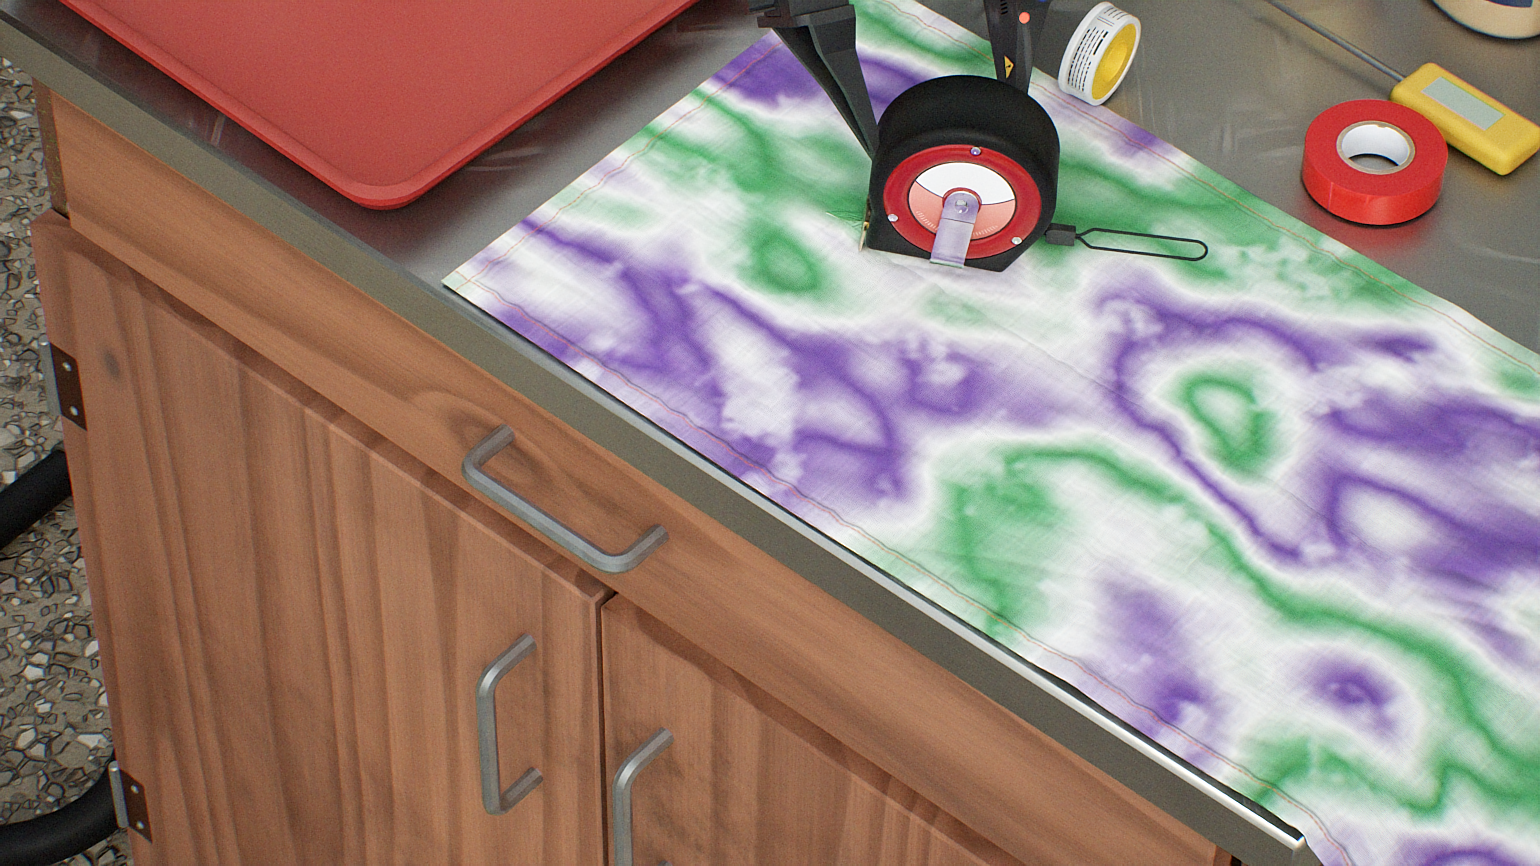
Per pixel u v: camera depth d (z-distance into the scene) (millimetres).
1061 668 1809
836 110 2060
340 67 2075
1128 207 2015
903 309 1964
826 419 1913
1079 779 1869
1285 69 2091
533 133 2048
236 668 2397
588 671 2119
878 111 2060
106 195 2179
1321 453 1900
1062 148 2044
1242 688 1806
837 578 1872
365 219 2003
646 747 2088
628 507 2001
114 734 2569
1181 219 2010
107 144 2147
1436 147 2023
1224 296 1974
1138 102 2072
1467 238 2009
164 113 2053
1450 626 1831
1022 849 1935
